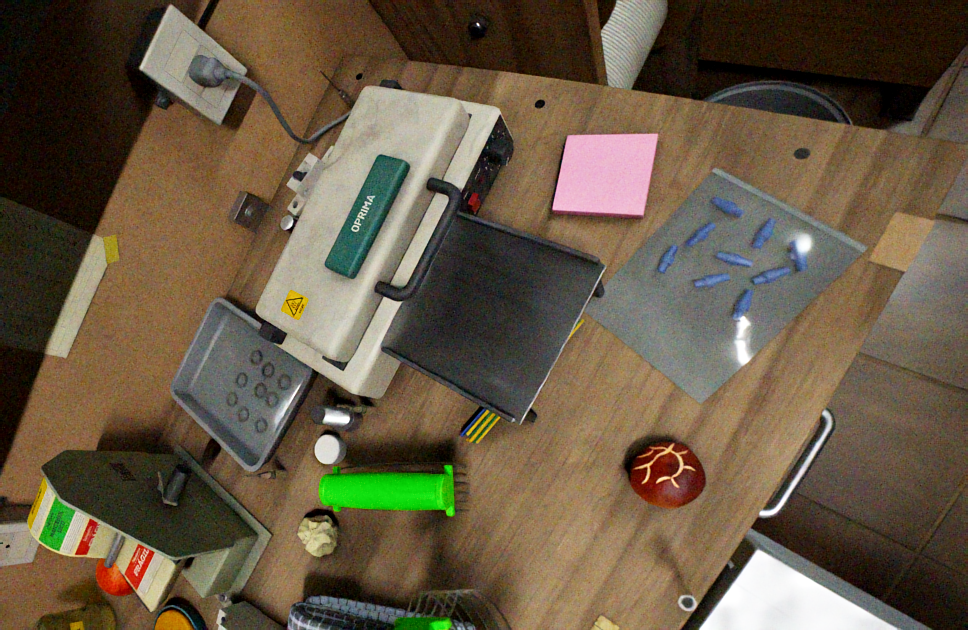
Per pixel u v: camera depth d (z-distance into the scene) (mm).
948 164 290
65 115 465
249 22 550
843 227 321
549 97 471
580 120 449
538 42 547
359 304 434
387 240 425
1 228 469
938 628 689
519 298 393
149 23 466
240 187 650
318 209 474
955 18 611
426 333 437
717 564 336
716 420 352
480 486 453
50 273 524
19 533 594
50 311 543
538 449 429
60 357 579
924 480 731
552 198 456
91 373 618
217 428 639
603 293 412
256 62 581
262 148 646
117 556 536
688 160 390
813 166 337
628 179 408
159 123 535
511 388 386
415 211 428
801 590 366
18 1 395
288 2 571
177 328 683
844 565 774
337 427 533
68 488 498
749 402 341
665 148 402
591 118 443
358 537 518
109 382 644
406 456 503
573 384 420
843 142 327
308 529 518
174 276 642
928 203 294
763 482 328
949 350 736
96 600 761
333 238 457
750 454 336
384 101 448
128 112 506
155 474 613
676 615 345
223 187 632
